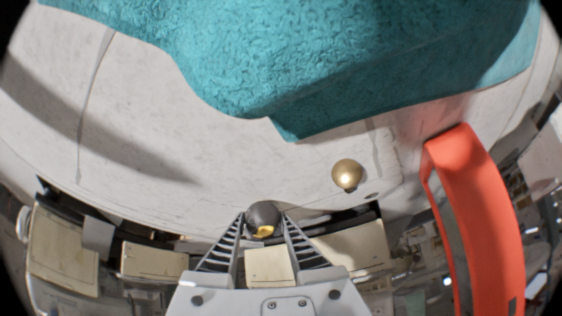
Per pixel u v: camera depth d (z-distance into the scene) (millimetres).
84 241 161
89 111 57
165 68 56
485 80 62
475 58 51
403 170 165
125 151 90
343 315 55
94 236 179
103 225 194
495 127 117
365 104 81
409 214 466
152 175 117
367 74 67
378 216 501
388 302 224
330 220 317
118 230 233
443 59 56
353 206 245
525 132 146
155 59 51
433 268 4587
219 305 59
